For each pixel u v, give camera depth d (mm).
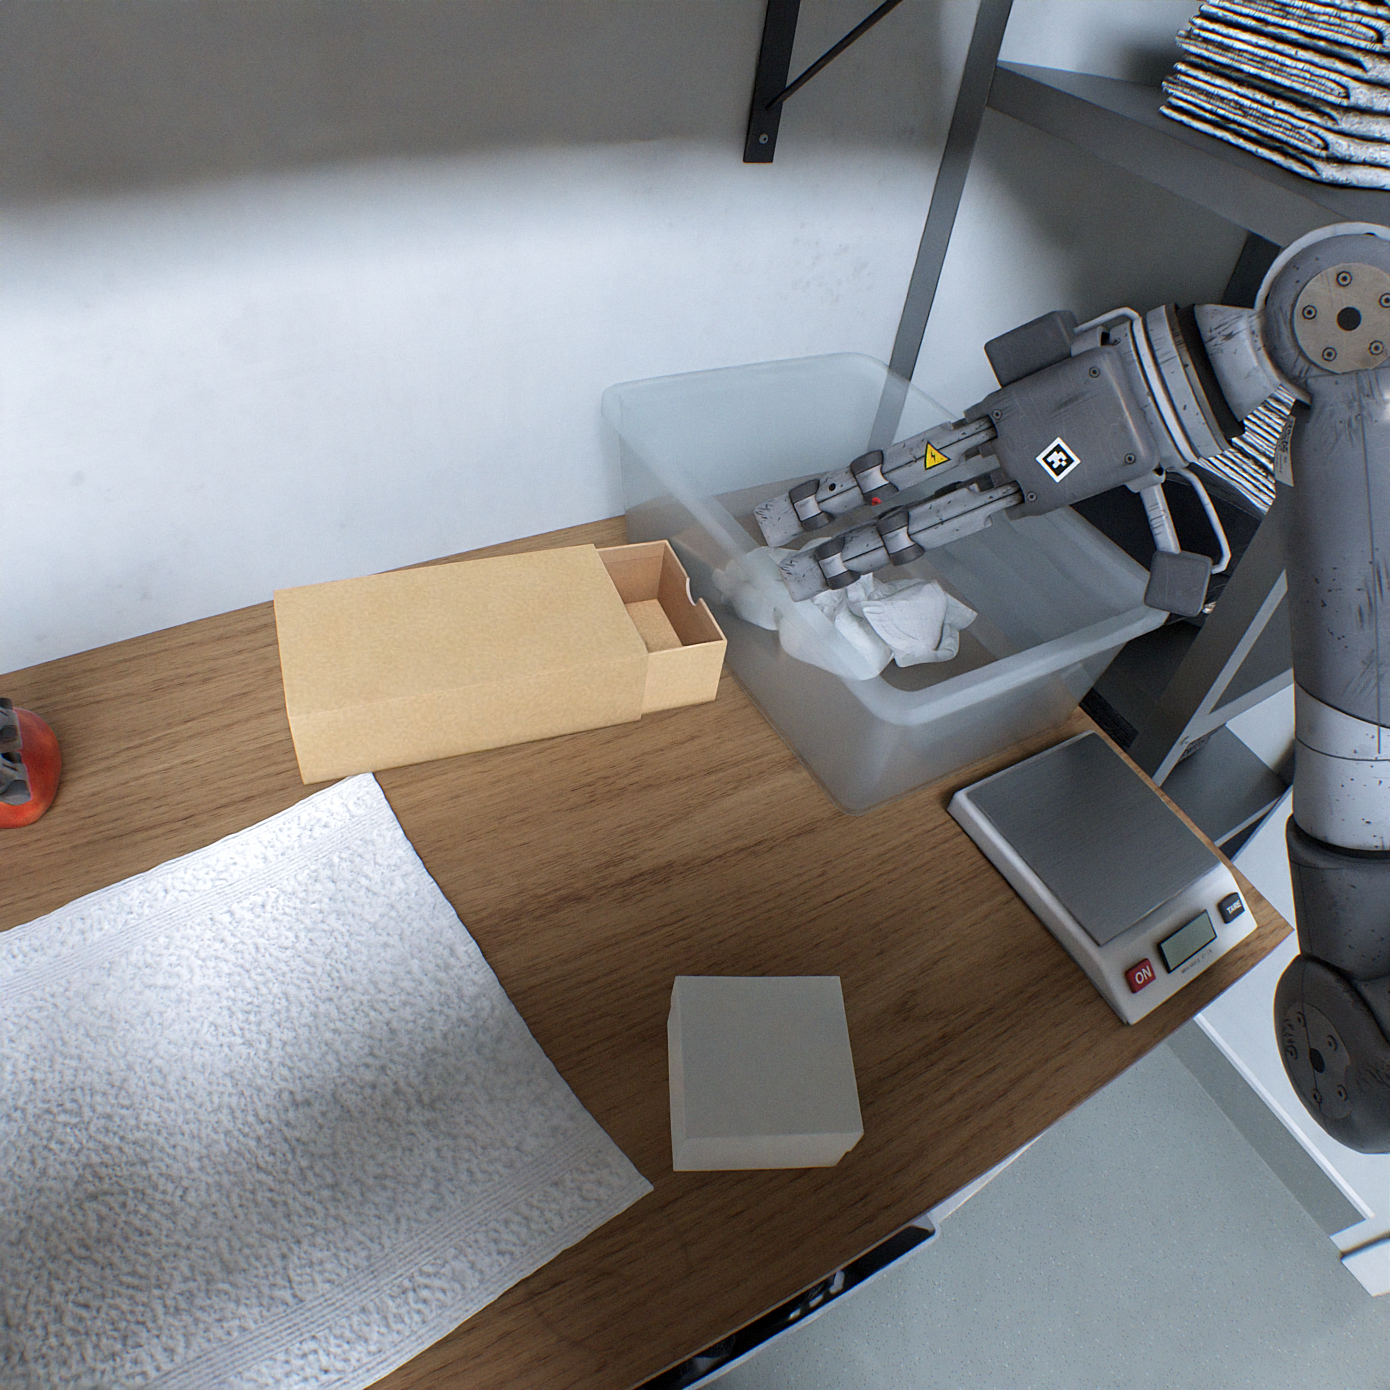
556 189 586
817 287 750
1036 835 585
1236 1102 1388
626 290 666
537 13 500
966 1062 496
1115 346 353
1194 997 539
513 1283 385
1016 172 765
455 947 503
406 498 689
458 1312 373
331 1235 387
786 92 587
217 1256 370
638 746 629
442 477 693
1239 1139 1384
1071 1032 515
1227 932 566
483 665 575
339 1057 449
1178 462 360
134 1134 401
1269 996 1299
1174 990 535
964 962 542
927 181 727
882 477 404
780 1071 430
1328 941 363
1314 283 294
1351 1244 1240
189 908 493
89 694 592
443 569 633
